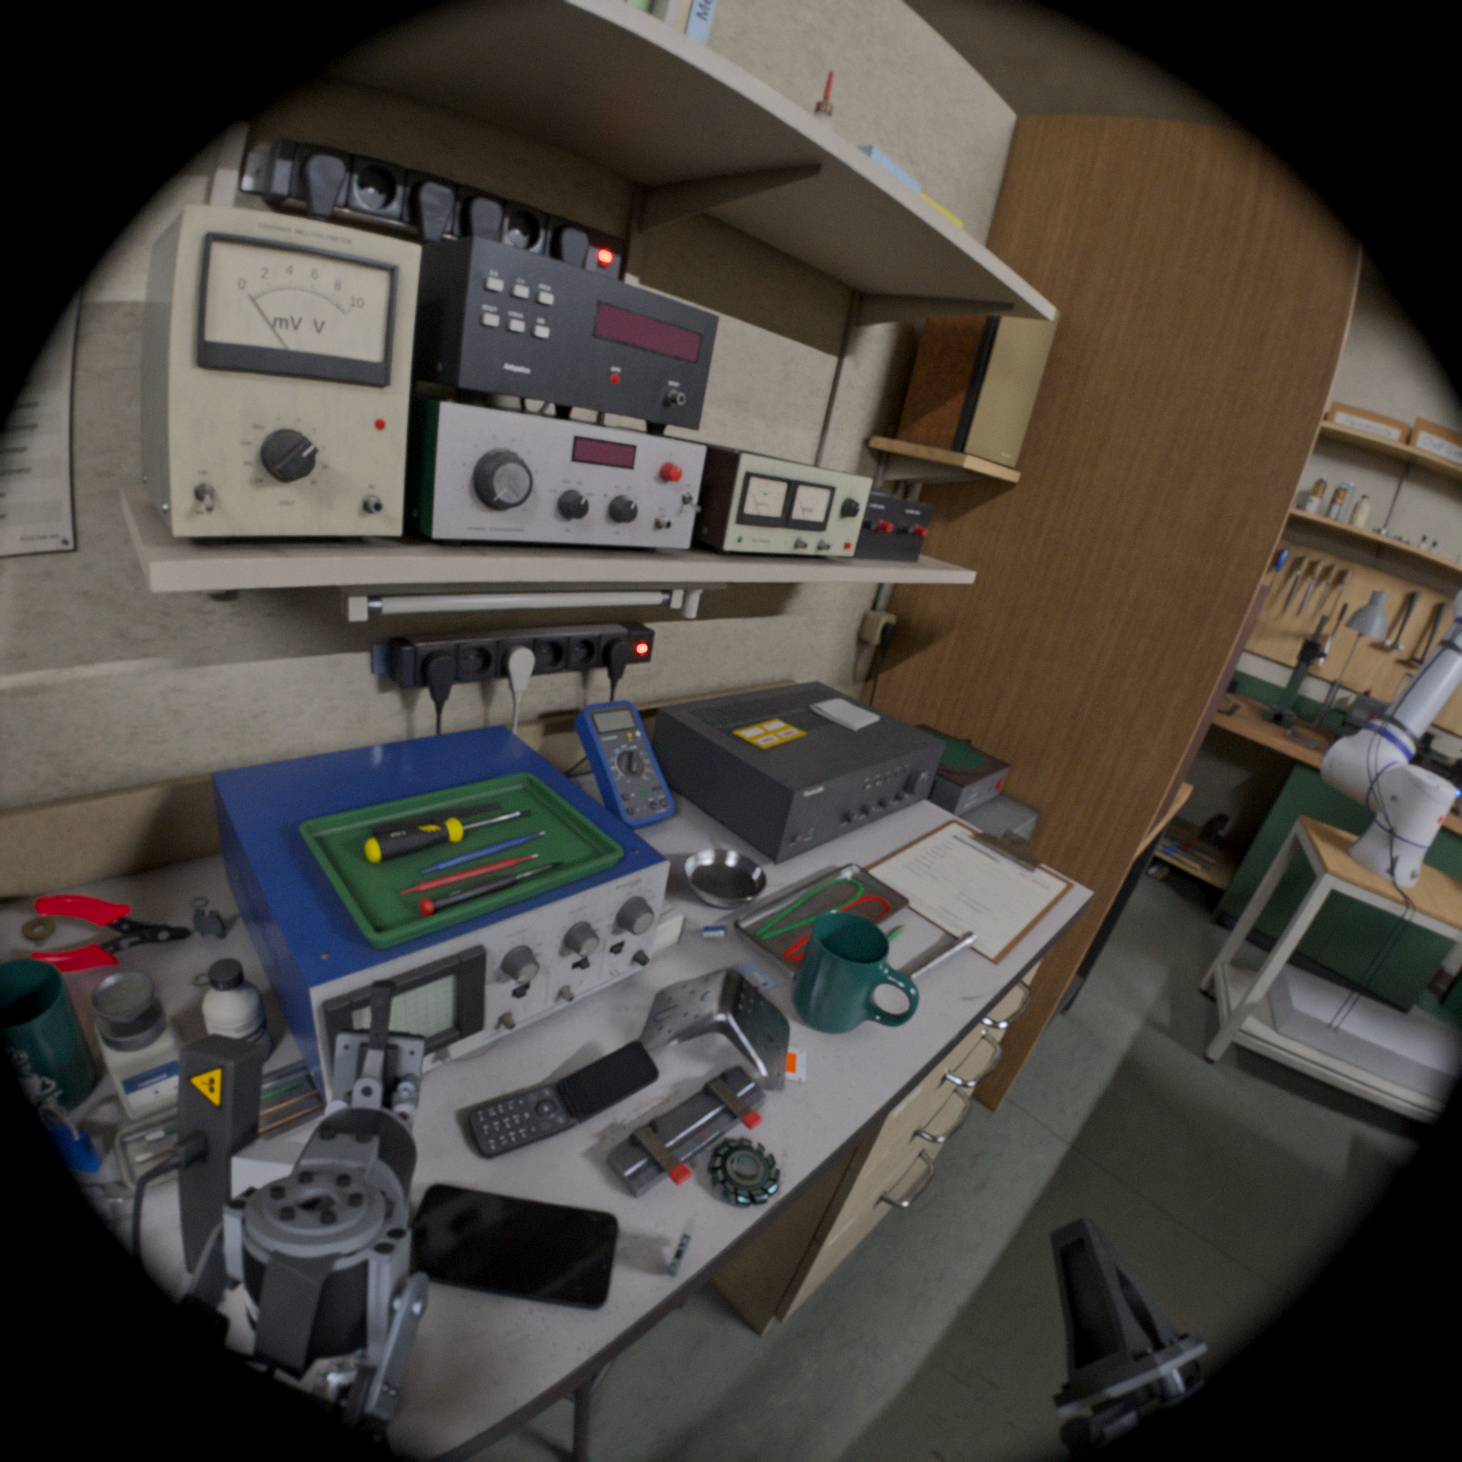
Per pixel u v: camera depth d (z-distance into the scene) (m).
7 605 0.529
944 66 1.022
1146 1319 0.260
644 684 1.166
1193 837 3.004
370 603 0.538
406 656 0.809
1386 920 2.181
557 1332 0.414
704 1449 0.898
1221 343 1.065
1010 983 0.859
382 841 0.578
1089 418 1.244
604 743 0.981
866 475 1.353
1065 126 1.147
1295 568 2.731
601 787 0.977
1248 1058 1.939
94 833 0.648
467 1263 0.434
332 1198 0.245
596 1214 0.490
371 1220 0.238
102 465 0.548
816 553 0.843
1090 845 1.377
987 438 1.211
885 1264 1.236
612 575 0.630
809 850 1.041
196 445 0.379
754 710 1.175
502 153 0.670
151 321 0.411
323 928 0.505
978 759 1.407
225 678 0.709
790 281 1.018
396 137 0.594
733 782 1.005
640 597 0.732
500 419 0.507
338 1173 0.263
